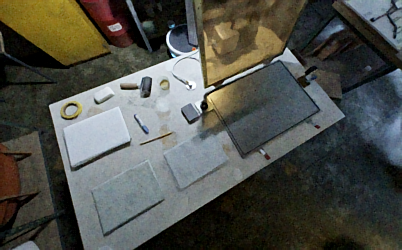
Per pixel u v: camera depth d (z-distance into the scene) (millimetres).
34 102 1607
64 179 1388
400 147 1712
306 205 1449
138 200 658
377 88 1965
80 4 1542
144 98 829
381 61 1899
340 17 1233
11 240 1209
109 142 713
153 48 1942
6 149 1230
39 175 1299
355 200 1493
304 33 2209
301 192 1485
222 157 742
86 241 607
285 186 1493
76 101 783
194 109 799
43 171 1311
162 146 750
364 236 1394
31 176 1292
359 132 1740
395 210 1486
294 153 1609
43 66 1755
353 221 1430
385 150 1688
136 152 733
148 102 822
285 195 1466
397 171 1618
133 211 644
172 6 1979
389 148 1699
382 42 1067
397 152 1689
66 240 1243
